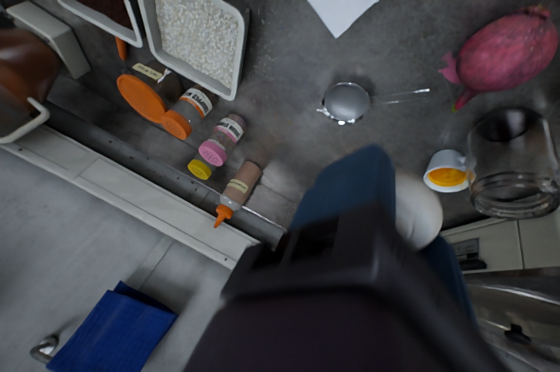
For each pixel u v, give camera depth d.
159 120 0.557
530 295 0.385
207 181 0.731
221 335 0.054
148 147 0.729
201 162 0.599
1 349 0.485
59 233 0.590
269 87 0.450
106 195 0.613
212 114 0.592
